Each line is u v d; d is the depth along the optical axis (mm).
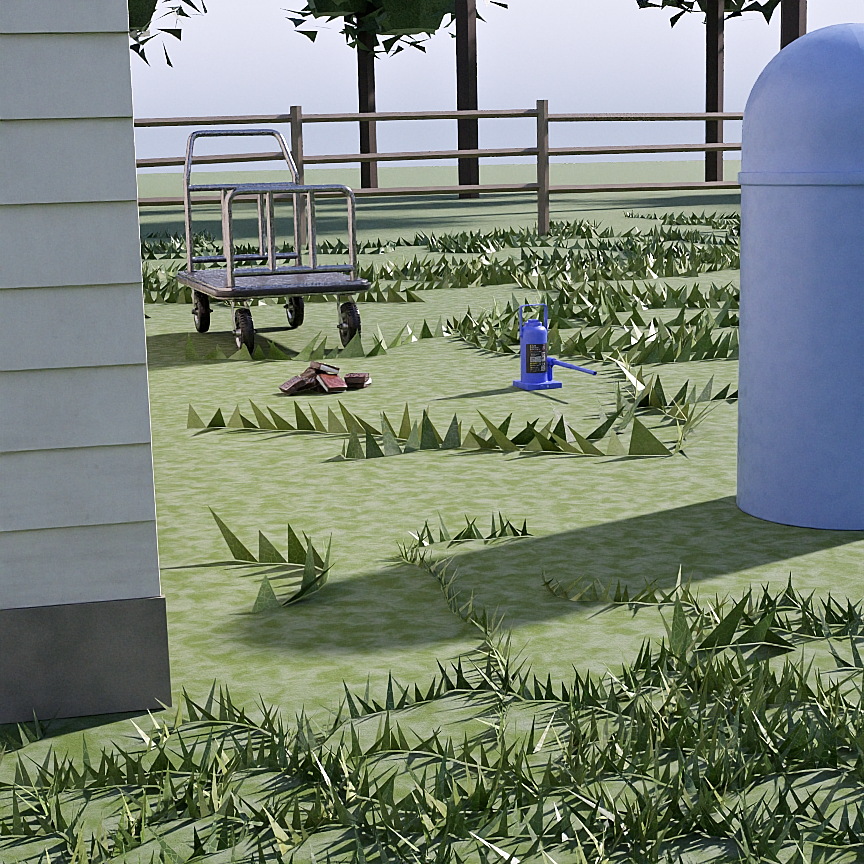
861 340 3035
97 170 2036
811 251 3037
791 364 3105
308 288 6140
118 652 2152
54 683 2138
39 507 2098
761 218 3121
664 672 2235
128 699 2168
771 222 3094
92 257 2055
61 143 2022
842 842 1696
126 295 2080
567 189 14749
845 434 3076
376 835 1637
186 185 6906
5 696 2125
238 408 4526
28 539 2108
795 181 3026
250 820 1801
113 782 1911
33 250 2036
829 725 1983
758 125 3101
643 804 1785
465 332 6540
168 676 2176
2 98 1989
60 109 2008
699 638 2420
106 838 1705
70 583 2127
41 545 2113
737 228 14685
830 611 2491
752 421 3222
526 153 14603
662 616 2409
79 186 2033
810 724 2001
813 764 1907
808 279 3050
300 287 6131
